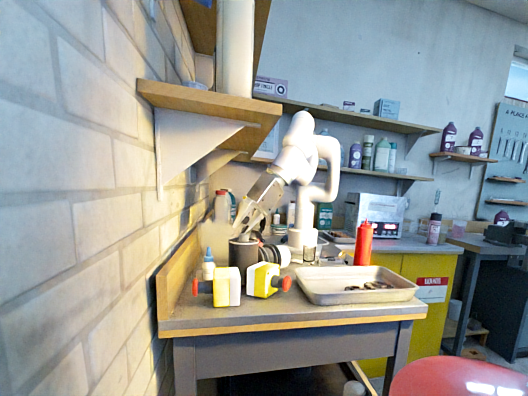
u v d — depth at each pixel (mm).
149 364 543
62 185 259
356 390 923
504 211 2218
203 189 1423
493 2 1966
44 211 233
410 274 1661
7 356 201
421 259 1660
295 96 1774
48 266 239
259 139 814
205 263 703
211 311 588
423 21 1918
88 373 316
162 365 647
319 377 975
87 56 303
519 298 2035
